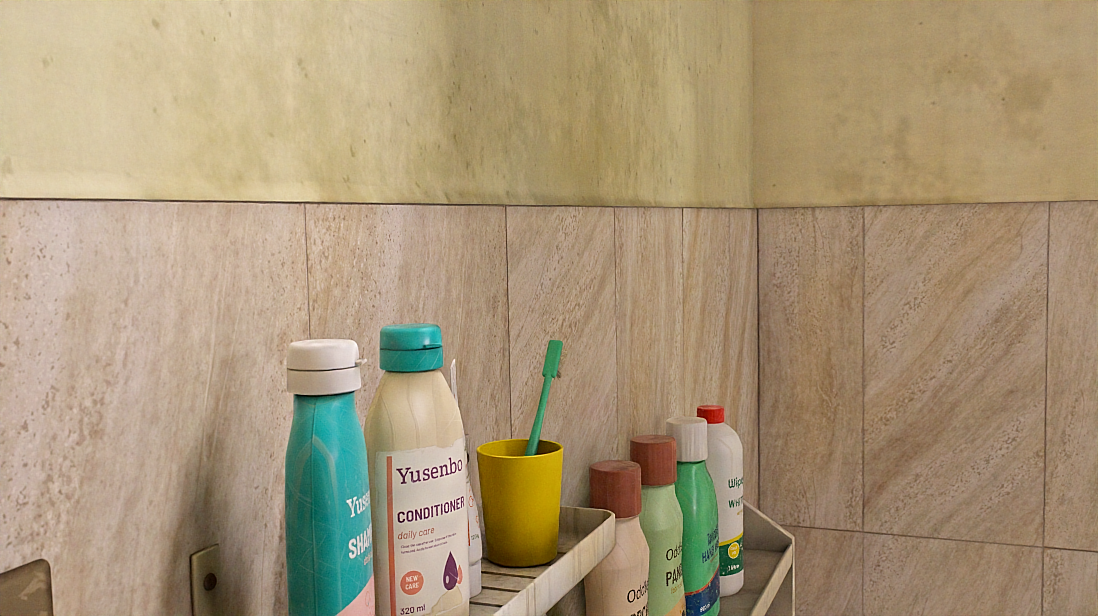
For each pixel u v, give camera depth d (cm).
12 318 46.0
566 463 108.6
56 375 48.3
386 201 75.9
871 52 192.4
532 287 99.8
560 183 108.9
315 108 68.6
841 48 194.2
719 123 175.0
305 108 67.6
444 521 64.7
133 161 53.9
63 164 49.8
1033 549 188.5
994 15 184.5
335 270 69.2
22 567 46.5
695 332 157.9
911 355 193.3
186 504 56.3
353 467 55.6
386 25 76.7
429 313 81.2
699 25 161.8
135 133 54.0
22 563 46.7
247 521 61.1
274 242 63.1
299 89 67.0
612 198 123.7
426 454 63.6
